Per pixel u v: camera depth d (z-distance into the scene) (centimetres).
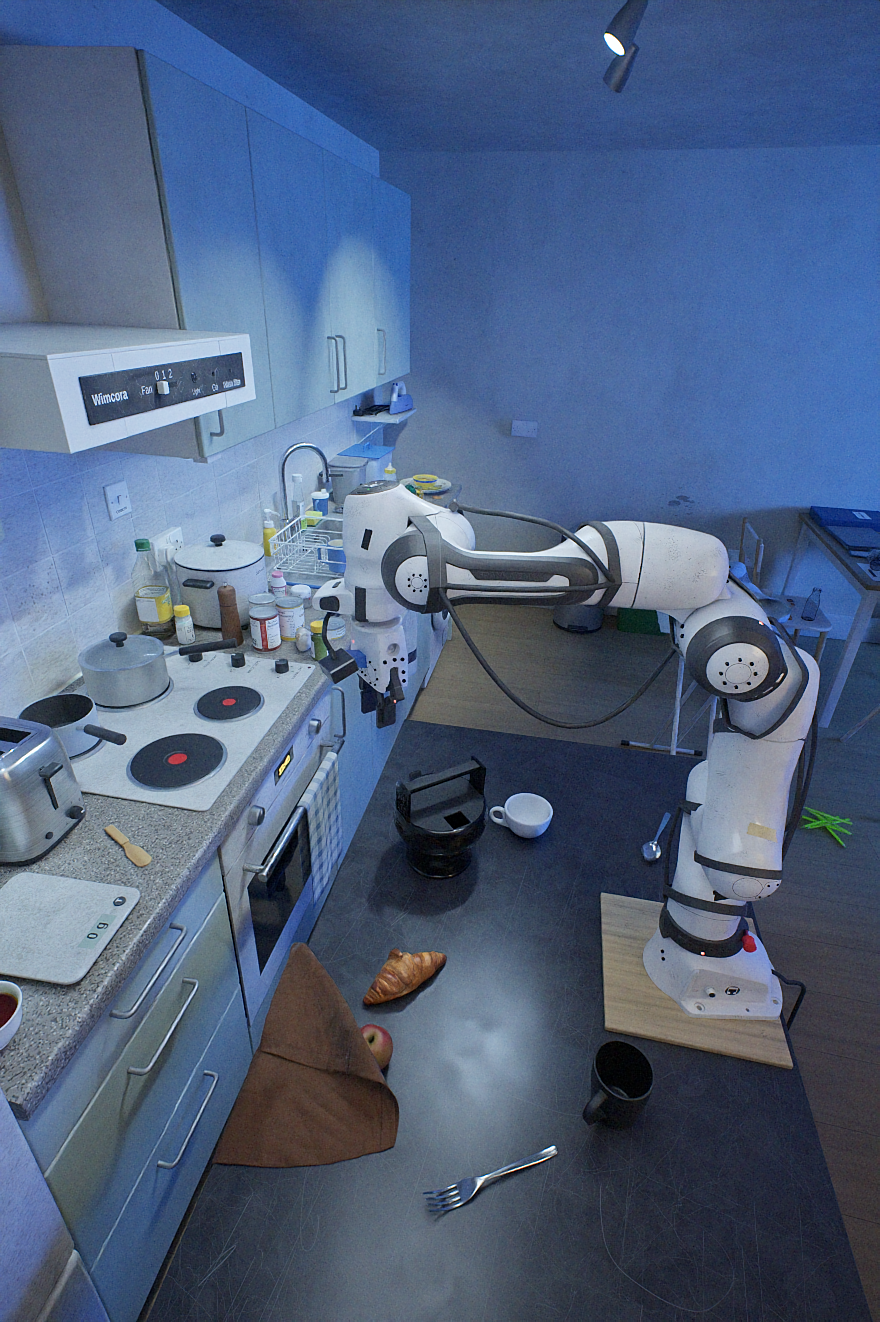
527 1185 90.8
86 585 167.1
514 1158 93.4
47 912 103.6
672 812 156.1
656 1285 82.6
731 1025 110.2
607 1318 79.9
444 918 127.8
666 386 363.1
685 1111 99.5
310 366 207.8
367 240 244.8
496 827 149.9
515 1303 80.7
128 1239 115.4
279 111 236.1
